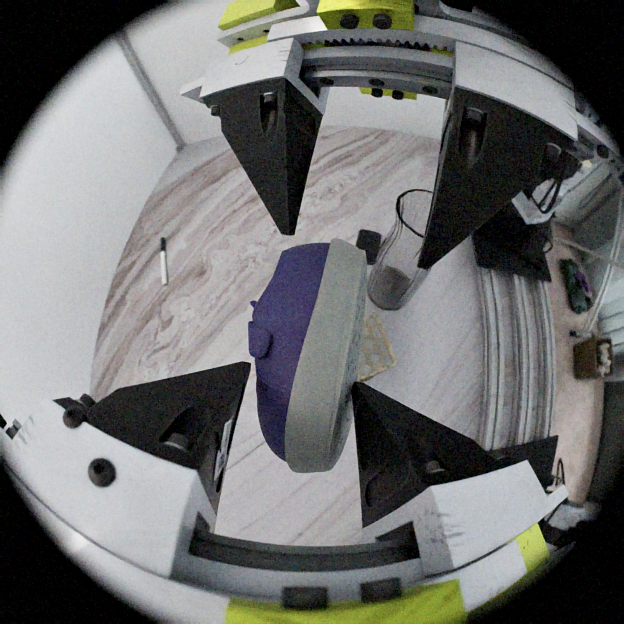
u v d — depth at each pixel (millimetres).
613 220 607
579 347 867
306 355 82
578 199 872
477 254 357
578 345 883
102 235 399
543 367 307
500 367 305
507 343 342
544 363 308
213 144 571
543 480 213
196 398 56
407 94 70
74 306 342
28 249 195
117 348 403
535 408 298
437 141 506
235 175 506
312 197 460
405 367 352
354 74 53
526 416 276
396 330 370
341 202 450
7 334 158
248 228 450
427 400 334
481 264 351
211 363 379
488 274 351
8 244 142
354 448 323
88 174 298
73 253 320
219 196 489
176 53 257
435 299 378
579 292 925
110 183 376
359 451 76
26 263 196
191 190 510
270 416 80
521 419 274
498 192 50
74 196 281
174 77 333
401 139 510
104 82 194
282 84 52
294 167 80
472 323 360
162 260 438
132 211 483
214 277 425
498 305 334
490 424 282
